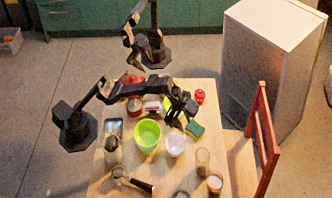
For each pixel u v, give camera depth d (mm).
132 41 1491
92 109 2647
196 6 3004
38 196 2123
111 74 2943
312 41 1904
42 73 3045
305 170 2081
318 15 1937
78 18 3194
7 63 3209
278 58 1794
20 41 3420
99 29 3240
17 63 3194
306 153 2170
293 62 1820
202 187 1321
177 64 2958
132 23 1534
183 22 3107
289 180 2042
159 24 3143
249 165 1674
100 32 3341
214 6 2986
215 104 1642
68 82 2917
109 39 3347
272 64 1849
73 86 2872
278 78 1845
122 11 3106
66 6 3135
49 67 3101
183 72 2872
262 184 1427
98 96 1306
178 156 1396
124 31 1487
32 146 2428
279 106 1936
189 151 1453
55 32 3394
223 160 1403
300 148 2202
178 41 3211
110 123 1609
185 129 1523
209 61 2947
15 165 2317
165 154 1453
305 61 1952
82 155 2326
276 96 1908
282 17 1957
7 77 3050
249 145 1762
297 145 2222
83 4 3105
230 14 2033
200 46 3120
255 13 2015
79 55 3195
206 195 1295
